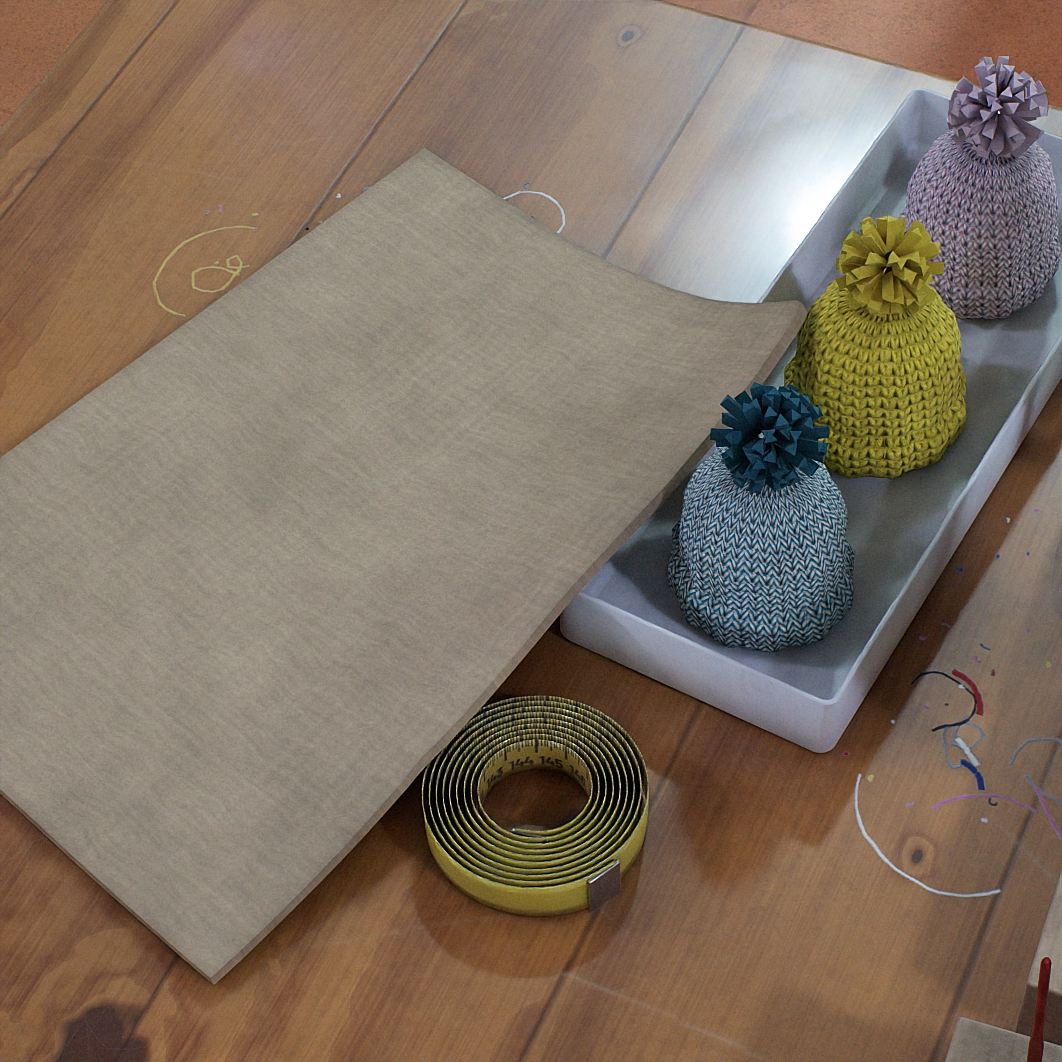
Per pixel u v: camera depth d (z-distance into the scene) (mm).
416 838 810
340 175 997
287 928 791
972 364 922
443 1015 771
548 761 818
